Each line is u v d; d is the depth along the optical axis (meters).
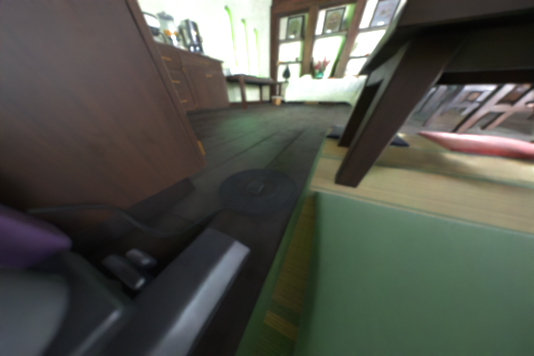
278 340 0.144
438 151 0.644
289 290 0.182
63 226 0.179
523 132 1.004
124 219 0.248
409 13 0.156
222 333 0.150
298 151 0.645
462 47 0.177
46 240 0.088
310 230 0.263
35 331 0.059
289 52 4.061
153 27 1.473
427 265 0.175
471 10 0.142
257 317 0.159
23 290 0.071
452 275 0.164
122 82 0.186
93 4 0.149
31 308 0.065
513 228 0.268
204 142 0.765
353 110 0.567
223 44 2.591
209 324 0.156
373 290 0.152
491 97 0.723
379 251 0.191
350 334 0.125
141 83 0.204
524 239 0.213
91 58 0.159
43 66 0.135
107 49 0.167
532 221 0.283
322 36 3.508
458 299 0.144
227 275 0.180
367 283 0.158
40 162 0.150
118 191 0.220
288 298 0.174
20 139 0.136
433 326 0.127
